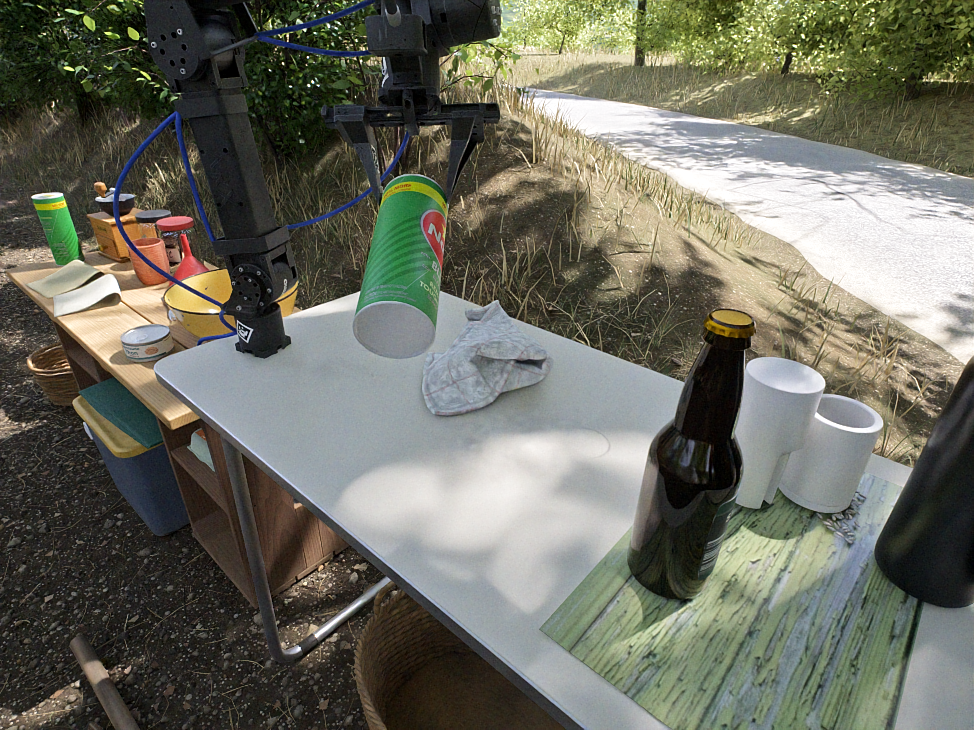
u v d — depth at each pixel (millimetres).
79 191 3720
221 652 1124
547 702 377
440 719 1006
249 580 1161
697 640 411
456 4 517
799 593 448
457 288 2044
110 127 4213
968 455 387
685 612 431
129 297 1330
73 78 4117
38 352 1865
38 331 2331
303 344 804
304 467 572
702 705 370
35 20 3979
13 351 2172
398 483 554
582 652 401
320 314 894
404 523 508
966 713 370
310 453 591
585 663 394
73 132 4518
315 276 2363
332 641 1144
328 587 1264
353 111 533
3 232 3469
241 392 691
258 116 2726
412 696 1040
